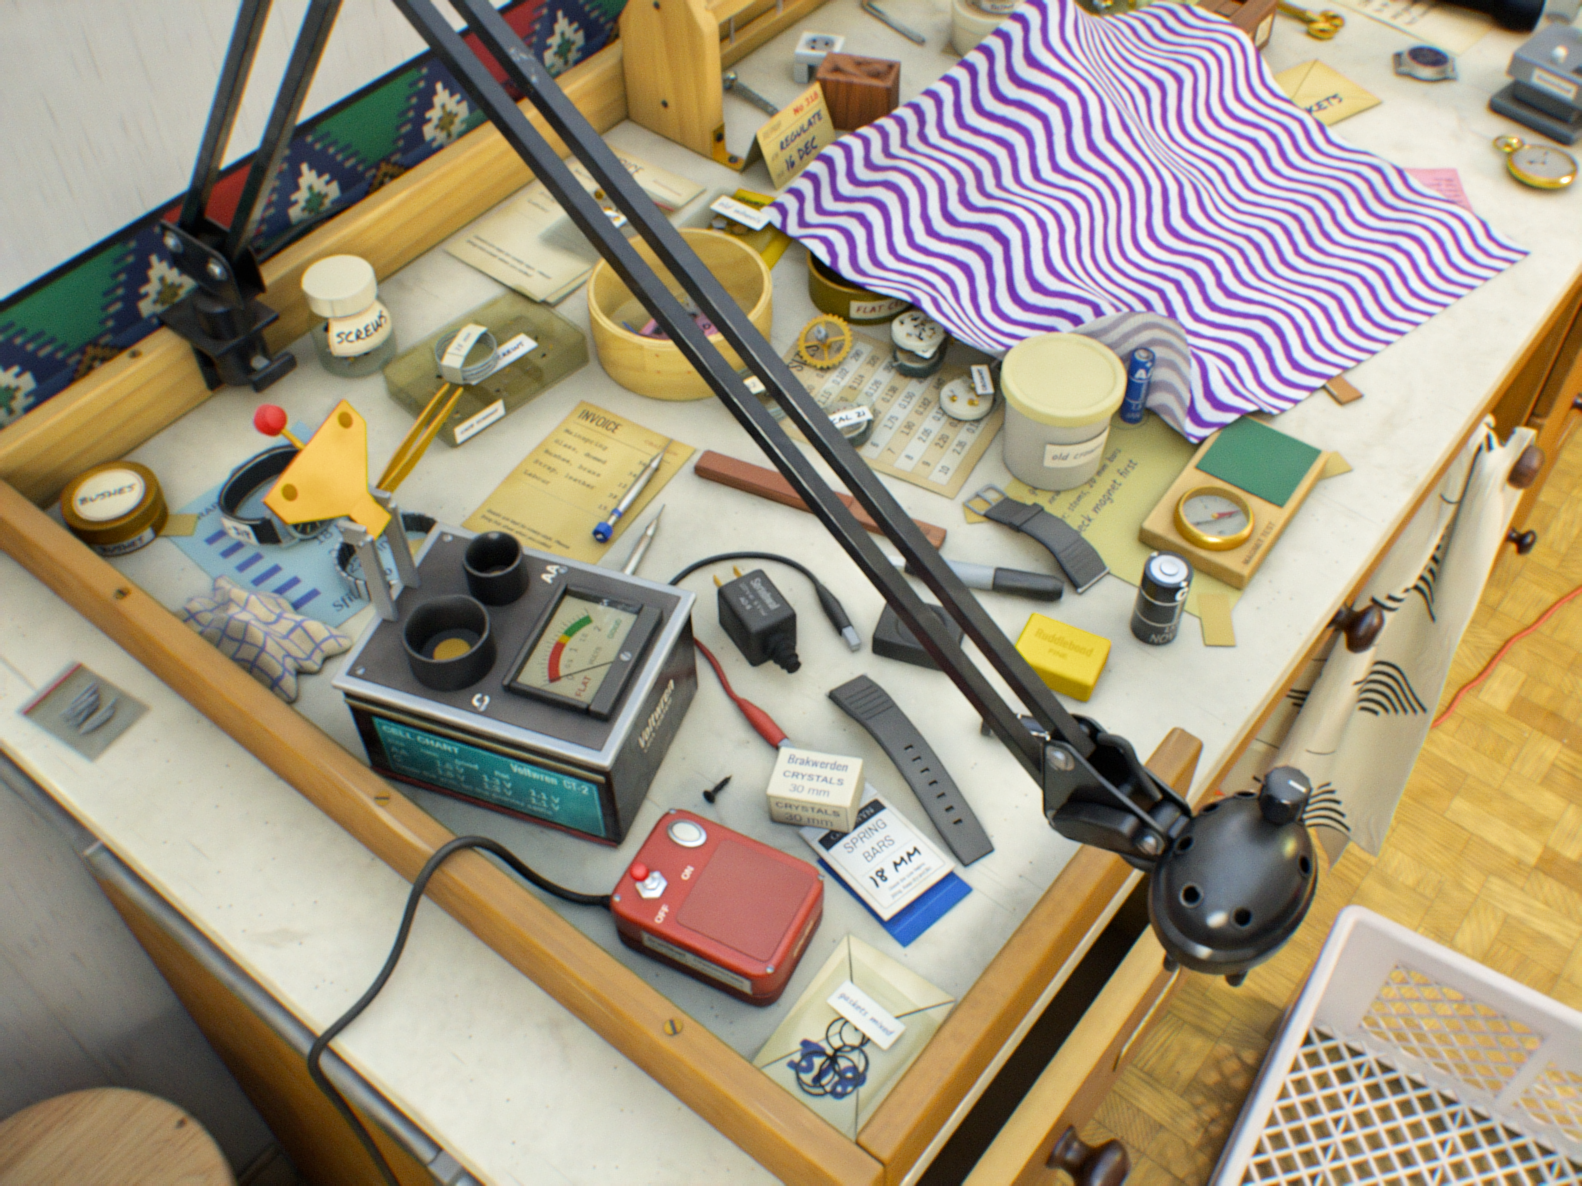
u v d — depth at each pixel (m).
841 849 0.757
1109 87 1.088
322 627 0.832
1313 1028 1.678
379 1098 0.805
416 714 0.729
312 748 0.739
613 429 0.949
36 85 0.809
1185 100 1.126
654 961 0.726
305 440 0.938
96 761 0.797
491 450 0.940
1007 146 1.057
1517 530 1.962
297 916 0.741
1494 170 1.123
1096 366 0.890
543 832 0.771
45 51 0.804
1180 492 0.897
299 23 0.923
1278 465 0.909
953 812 0.768
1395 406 0.964
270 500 0.675
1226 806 0.617
